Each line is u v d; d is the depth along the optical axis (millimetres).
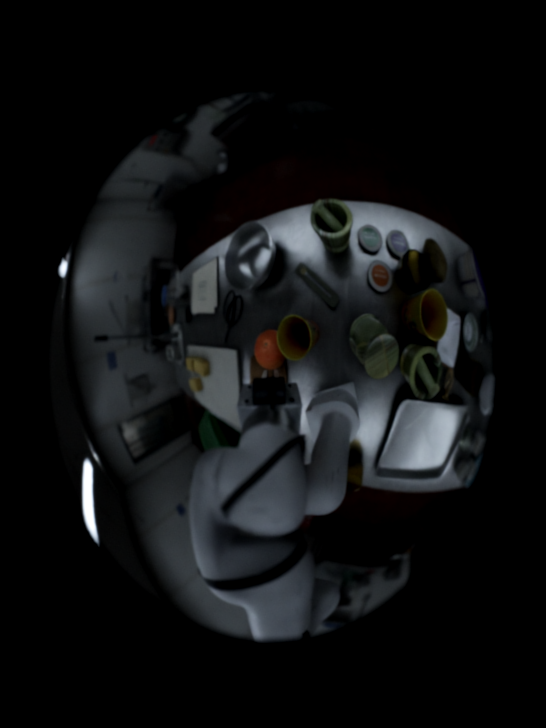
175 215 1444
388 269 215
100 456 969
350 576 535
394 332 252
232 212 1354
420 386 188
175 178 1001
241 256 423
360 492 1170
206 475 97
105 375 1311
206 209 1603
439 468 153
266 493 83
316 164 665
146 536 829
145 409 2214
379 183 430
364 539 982
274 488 86
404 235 156
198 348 699
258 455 110
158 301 2237
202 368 631
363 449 348
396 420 256
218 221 1514
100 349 1169
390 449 292
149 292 1619
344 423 267
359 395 336
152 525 1107
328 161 586
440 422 173
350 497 1258
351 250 266
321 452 208
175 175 931
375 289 251
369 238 218
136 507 1200
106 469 1031
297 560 61
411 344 221
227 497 85
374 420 318
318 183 759
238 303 504
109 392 1400
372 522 1079
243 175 1101
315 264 329
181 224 2107
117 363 1567
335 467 171
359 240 236
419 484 211
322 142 469
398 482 272
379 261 223
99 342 1131
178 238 2190
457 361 123
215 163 1051
